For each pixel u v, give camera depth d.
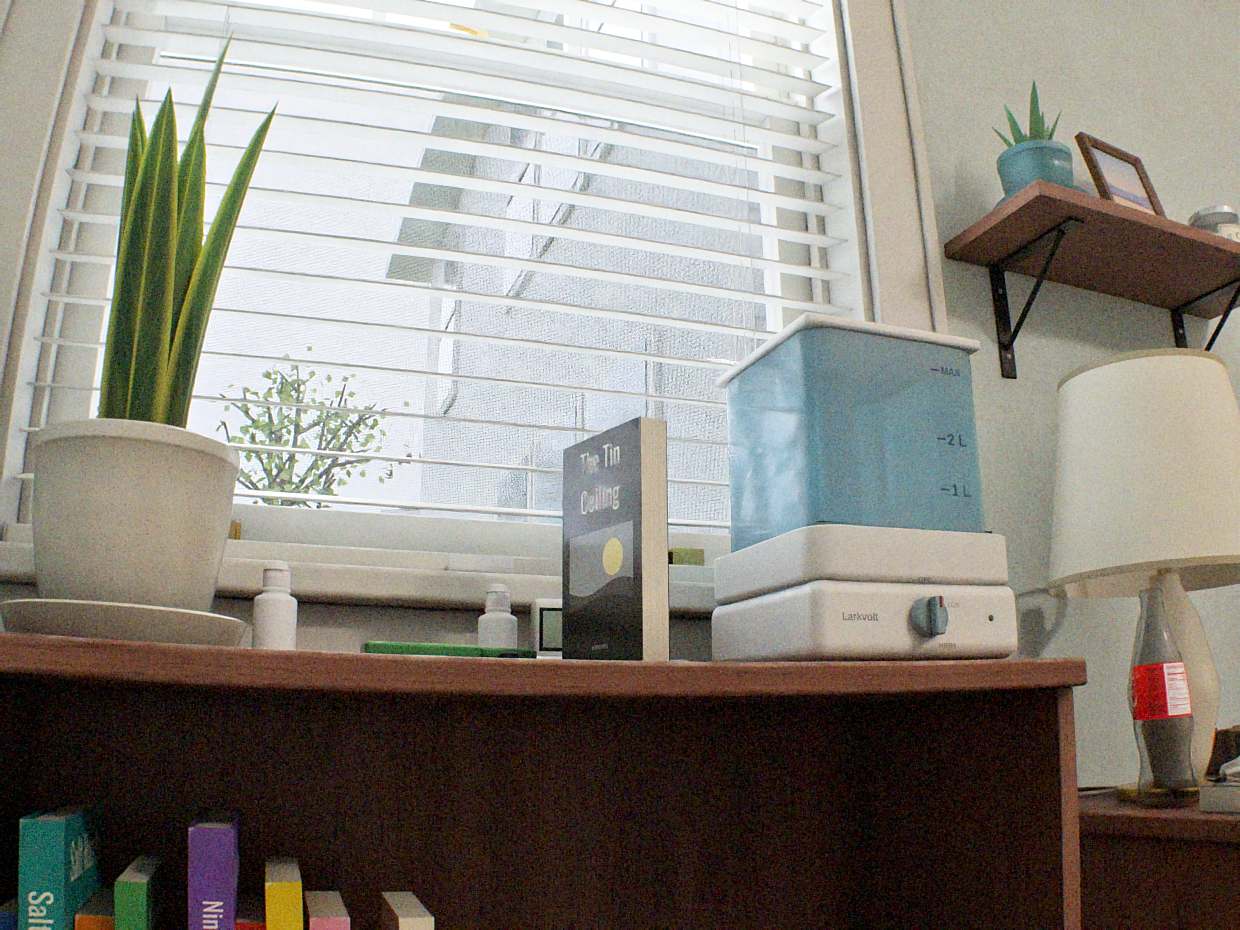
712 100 1.207
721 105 1.268
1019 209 1.082
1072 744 0.736
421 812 0.845
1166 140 1.442
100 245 0.962
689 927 0.899
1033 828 0.746
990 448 1.167
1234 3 1.640
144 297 0.657
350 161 0.988
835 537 0.728
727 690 0.630
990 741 0.809
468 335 0.990
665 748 0.932
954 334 1.187
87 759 0.759
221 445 0.656
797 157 1.288
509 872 0.858
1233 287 1.249
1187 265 1.201
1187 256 1.176
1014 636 0.765
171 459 0.621
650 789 0.918
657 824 0.913
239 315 0.943
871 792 0.967
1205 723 0.943
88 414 0.925
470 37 1.165
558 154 1.070
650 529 0.716
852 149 1.200
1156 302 1.319
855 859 0.971
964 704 0.847
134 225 0.661
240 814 0.720
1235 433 0.960
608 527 0.746
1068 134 1.355
